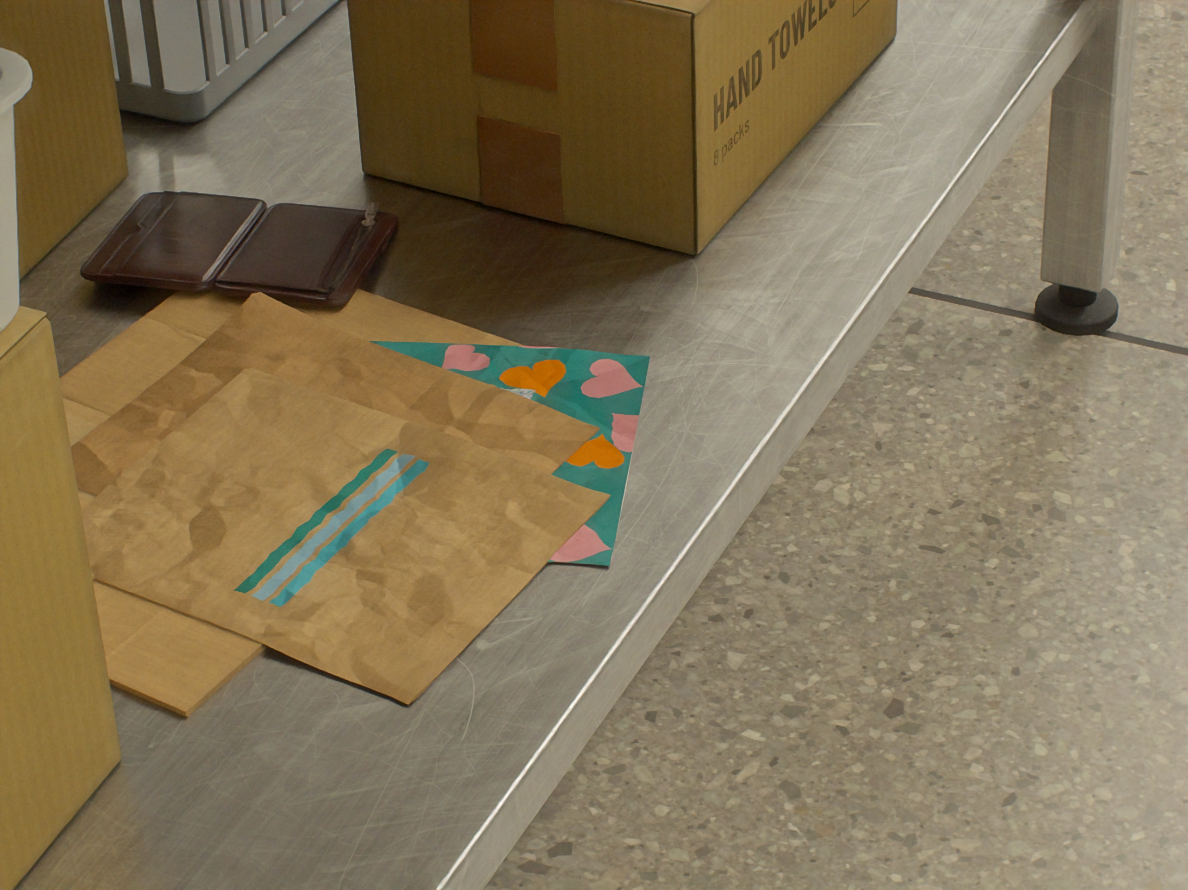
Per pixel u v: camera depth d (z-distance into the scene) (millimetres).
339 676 1286
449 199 1601
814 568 1724
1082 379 1867
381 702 1273
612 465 1402
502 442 1413
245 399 1444
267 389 1449
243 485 1389
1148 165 2070
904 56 1710
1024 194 2045
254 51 1704
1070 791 1567
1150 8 2252
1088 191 1850
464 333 1491
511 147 1562
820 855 1535
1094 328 1904
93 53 1569
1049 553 1728
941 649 1663
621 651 1303
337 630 1308
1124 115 1837
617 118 1521
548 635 1305
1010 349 1896
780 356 1472
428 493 1380
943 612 1688
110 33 1755
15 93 1051
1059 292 1915
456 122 1573
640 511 1375
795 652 1664
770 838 1546
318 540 1354
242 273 1524
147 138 1663
